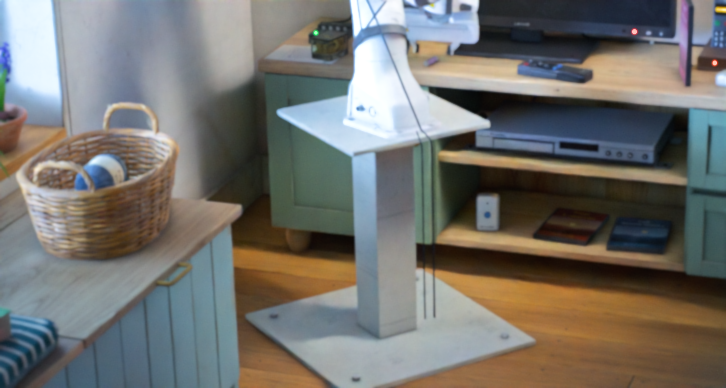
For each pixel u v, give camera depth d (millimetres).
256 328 4053
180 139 4379
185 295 3370
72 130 3860
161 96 4256
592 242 4222
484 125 3765
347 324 4030
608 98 3984
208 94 4507
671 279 4244
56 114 3830
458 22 4085
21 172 3295
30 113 3854
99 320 3027
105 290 3146
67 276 3210
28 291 3152
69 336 2972
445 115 3820
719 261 4036
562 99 4435
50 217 3240
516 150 4181
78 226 3236
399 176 3841
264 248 4502
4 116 3708
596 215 4347
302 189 4361
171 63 4289
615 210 4413
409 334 3970
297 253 4464
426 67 4172
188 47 4369
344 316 4071
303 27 4668
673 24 4119
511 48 4252
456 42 4147
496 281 4264
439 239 4286
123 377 3158
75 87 3854
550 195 4524
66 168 3175
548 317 4063
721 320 4020
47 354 2890
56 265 3260
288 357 3906
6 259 3294
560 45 4264
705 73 4063
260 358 3906
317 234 4581
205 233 3387
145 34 4143
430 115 3794
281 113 3877
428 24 4105
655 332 3972
